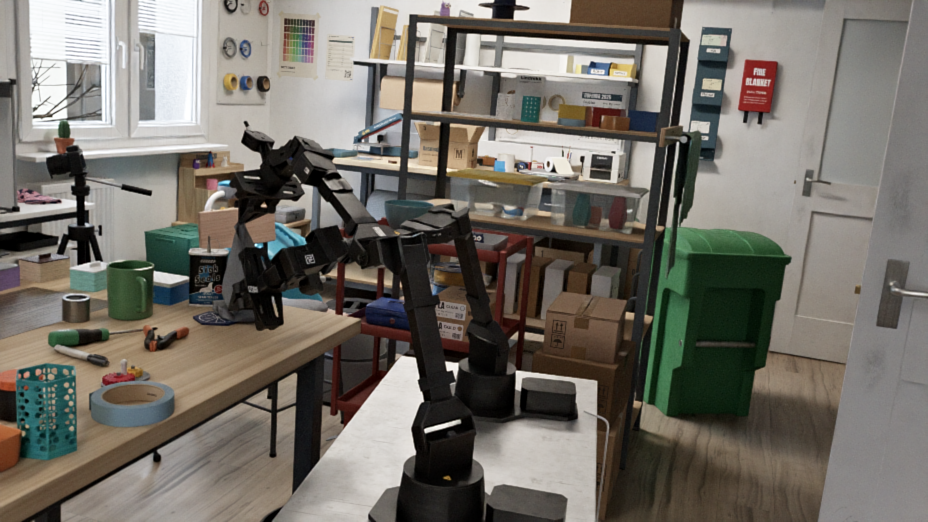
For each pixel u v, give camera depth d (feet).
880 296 5.923
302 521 4.072
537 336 15.823
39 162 13.199
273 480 9.371
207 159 17.147
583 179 15.876
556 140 17.176
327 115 18.796
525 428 5.431
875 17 14.518
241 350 4.611
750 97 15.780
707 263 11.610
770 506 9.735
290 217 17.335
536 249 15.824
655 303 11.315
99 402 3.550
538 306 10.924
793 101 15.682
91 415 3.589
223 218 10.395
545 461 4.965
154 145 15.690
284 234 13.144
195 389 3.998
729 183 16.296
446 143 11.947
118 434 3.449
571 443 5.255
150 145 15.584
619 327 9.039
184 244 14.640
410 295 4.144
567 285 10.606
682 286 11.718
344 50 18.396
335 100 18.671
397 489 4.410
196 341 4.699
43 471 3.091
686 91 16.261
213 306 5.298
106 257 14.368
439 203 11.585
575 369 8.981
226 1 16.892
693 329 11.791
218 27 16.982
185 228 15.488
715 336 12.273
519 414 5.581
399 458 4.844
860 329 6.010
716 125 16.185
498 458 4.953
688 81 16.218
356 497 4.350
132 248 15.515
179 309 5.289
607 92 16.684
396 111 18.252
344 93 18.573
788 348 15.940
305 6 18.516
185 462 9.624
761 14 15.604
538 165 16.834
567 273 10.843
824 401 13.513
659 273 11.243
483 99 17.583
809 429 12.244
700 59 15.920
